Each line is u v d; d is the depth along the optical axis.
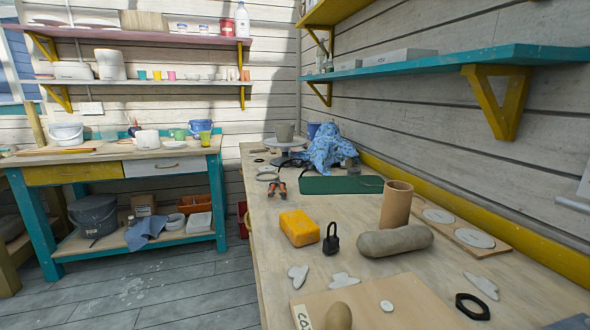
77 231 1.774
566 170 0.474
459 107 0.688
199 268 1.681
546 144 0.502
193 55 1.911
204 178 2.211
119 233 1.750
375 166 1.087
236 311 1.357
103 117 1.863
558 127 0.481
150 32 1.599
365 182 0.945
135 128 1.672
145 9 1.747
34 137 1.781
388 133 1.011
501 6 0.567
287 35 2.059
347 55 1.306
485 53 0.420
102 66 1.617
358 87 1.219
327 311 0.351
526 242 0.533
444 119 0.739
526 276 0.476
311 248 0.559
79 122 1.729
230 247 1.904
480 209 0.629
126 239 1.673
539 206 0.521
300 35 2.087
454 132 0.709
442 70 0.654
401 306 0.397
